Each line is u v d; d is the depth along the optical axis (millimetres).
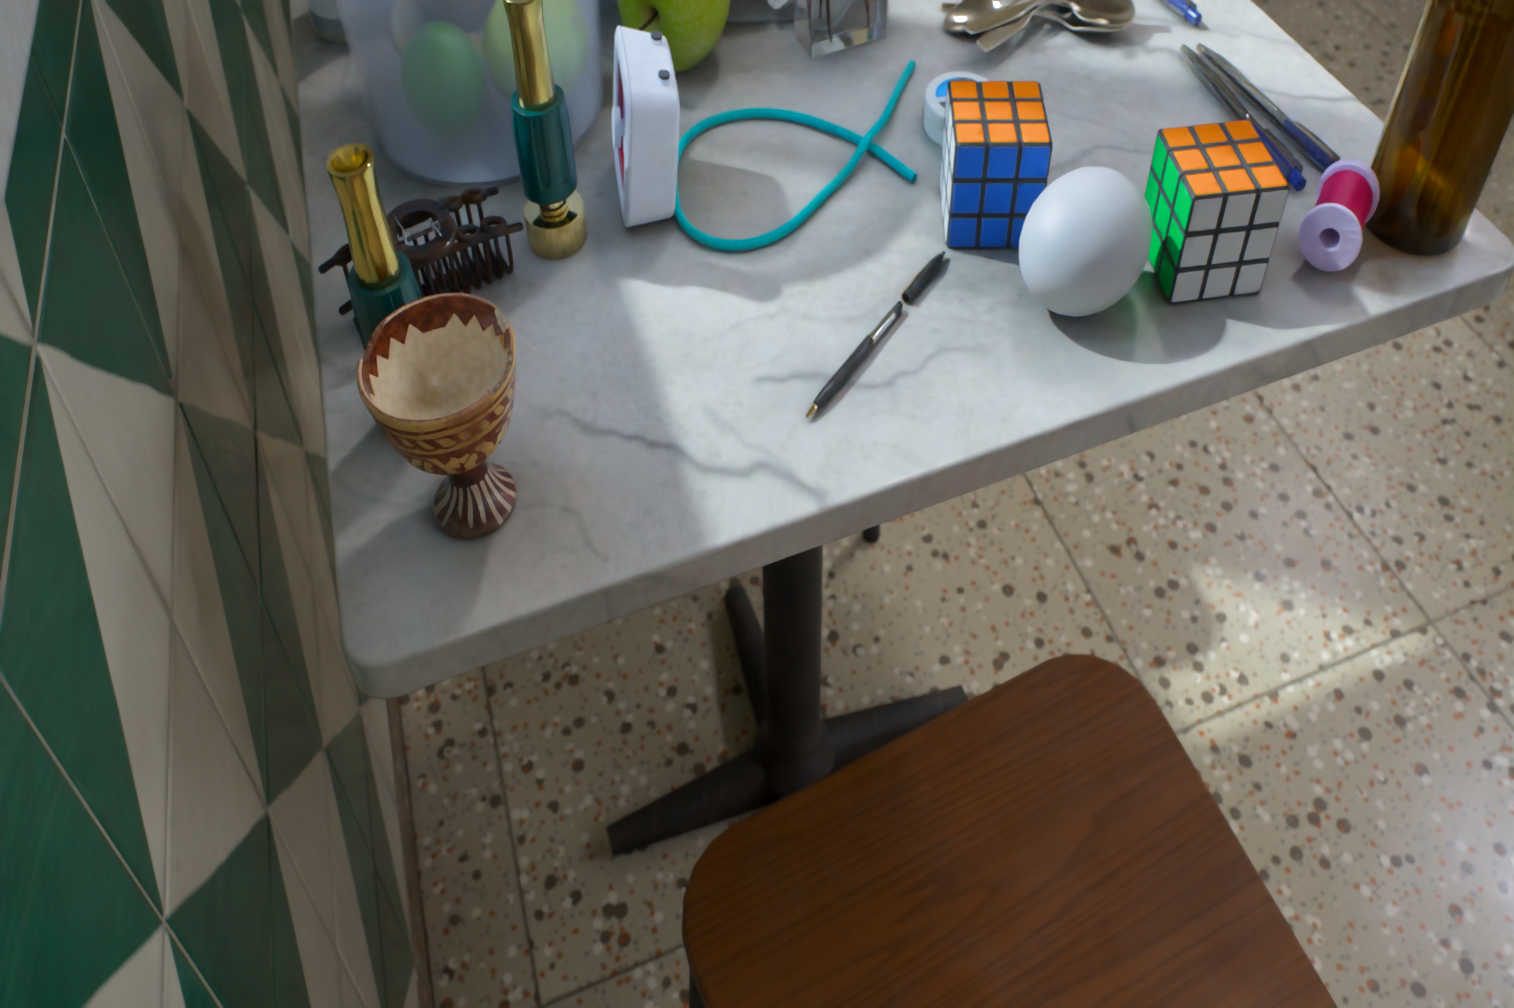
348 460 587
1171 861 776
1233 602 1485
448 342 549
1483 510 1567
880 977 733
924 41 817
